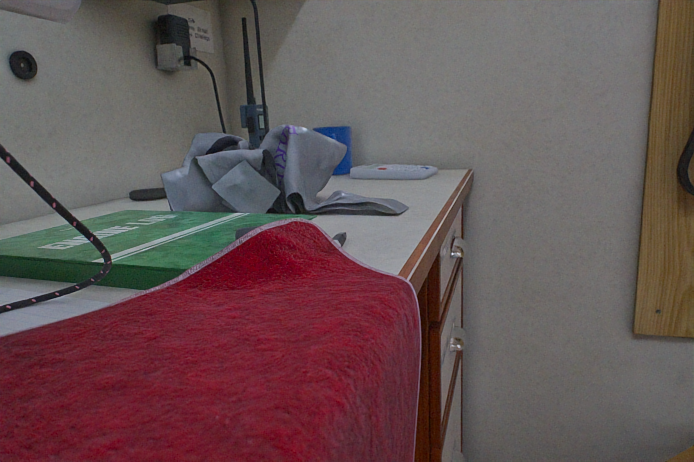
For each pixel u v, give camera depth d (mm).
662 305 981
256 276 342
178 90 994
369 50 1054
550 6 940
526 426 1132
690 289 961
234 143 673
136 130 884
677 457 920
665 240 955
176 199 603
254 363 233
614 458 1089
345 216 598
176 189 607
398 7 1019
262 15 1105
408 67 1039
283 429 176
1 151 243
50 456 174
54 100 723
